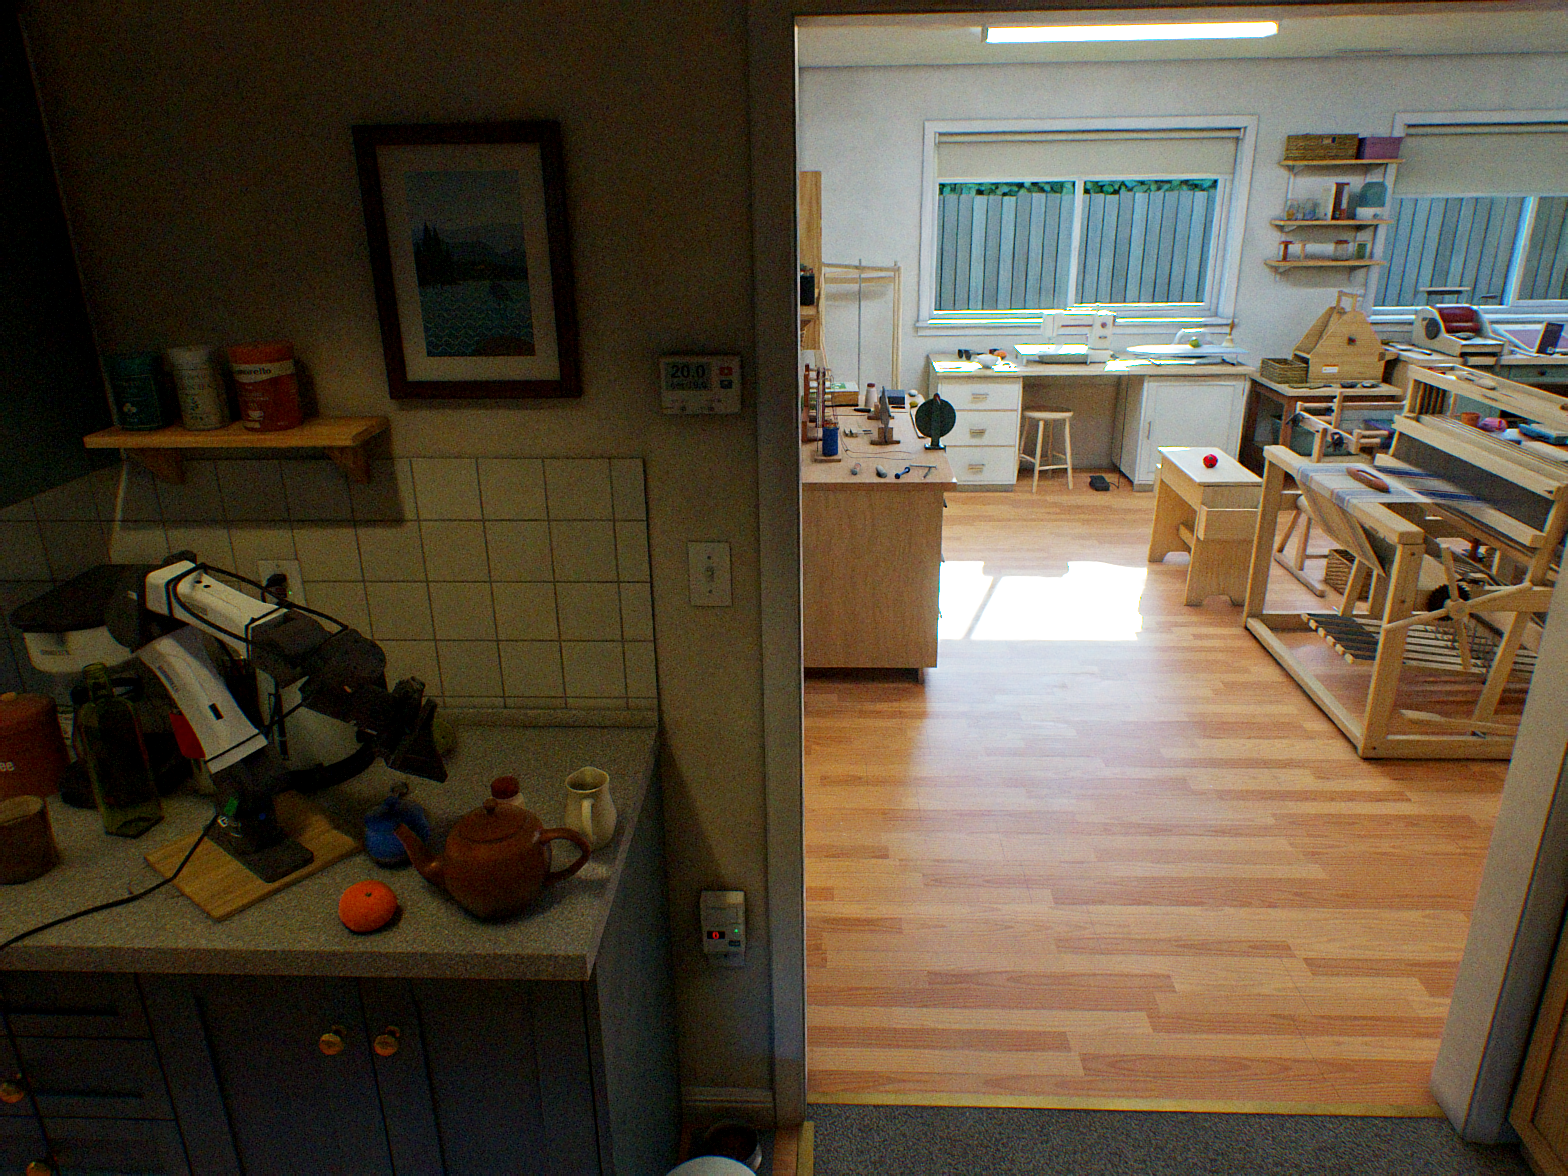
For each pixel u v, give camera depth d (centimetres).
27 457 153.7
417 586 180.4
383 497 175.2
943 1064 232.6
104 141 158.4
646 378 167.4
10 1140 154.0
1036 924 275.4
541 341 164.8
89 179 160.4
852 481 379.1
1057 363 635.8
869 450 421.3
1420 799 327.3
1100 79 619.2
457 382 166.6
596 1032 141.5
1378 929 271.8
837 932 273.6
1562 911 192.6
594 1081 144.5
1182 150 634.9
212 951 134.4
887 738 367.3
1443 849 303.2
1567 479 329.2
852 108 630.0
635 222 159.3
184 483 175.4
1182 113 623.6
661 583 179.3
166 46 153.6
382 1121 148.7
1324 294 655.3
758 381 165.4
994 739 365.6
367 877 147.5
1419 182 635.7
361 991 140.8
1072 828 315.5
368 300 165.0
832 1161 210.1
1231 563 467.6
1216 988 253.0
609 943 146.2
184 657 143.7
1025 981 256.1
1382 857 300.1
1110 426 688.9
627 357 166.3
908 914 279.9
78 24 153.1
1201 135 628.3
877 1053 235.7
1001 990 253.4
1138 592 491.1
